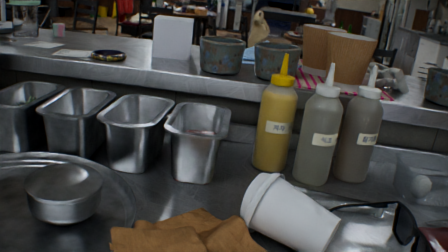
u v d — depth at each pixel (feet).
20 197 1.858
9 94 2.433
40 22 20.868
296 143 2.820
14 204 1.795
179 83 2.618
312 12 20.284
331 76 2.175
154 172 2.297
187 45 2.983
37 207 1.597
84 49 3.031
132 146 2.159
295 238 1.630
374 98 2.256
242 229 1.702
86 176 1.729
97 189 1.691
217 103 2.846
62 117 2.087
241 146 2.807
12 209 1.756
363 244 1.832
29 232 1.620
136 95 2.581
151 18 15.089
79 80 2.897
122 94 2.900
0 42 2.945
